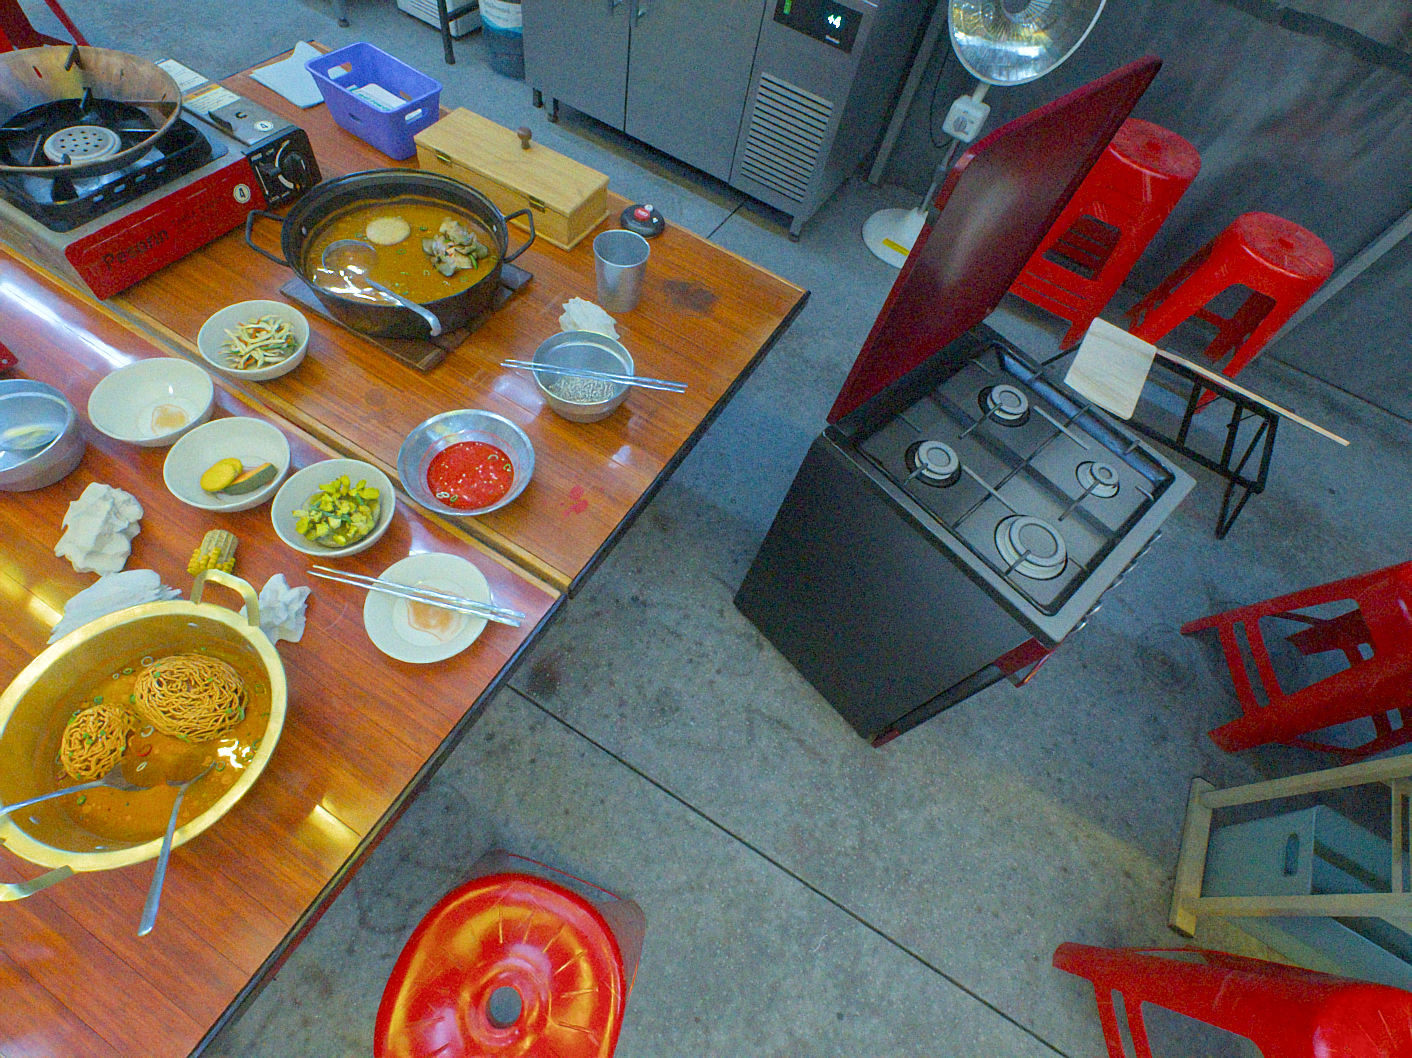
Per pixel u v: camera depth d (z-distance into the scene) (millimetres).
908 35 2020
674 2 1864
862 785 1412
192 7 2508
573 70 2176
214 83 937
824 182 2072
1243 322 2141
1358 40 1696
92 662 585
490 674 673
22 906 532
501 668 680
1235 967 1263
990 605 935
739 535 1679
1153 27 1878
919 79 2206
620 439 841
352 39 2546
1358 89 1764
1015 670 968
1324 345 2216
